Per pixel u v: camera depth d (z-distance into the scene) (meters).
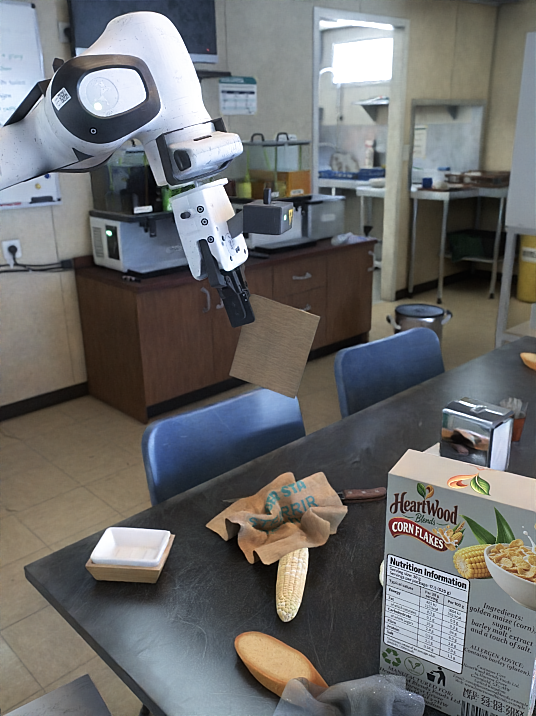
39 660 1.921
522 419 1.521
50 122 0.726
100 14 3.168
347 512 1.275
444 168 6.264
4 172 0.767
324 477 1.268
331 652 0.943
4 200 3.200
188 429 1.526
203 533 1.218
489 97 5.890
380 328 4.900
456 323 4.986
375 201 7.048
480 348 4.435
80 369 3.711
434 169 6.442
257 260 3.676
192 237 0.770
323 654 0.940
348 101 6.992
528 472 1.410
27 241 3.335
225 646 0.957
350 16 4.496
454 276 6.213
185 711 0.855
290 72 4.258
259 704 0.863
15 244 3.288
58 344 3.583
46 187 3.325
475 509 0.738
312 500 1.238
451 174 5.637
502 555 0.738
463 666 0.810
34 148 0.787
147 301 3.200
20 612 2.109
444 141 6.295
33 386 3.541
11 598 2.172
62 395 3.668
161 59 0.731
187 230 0.769
